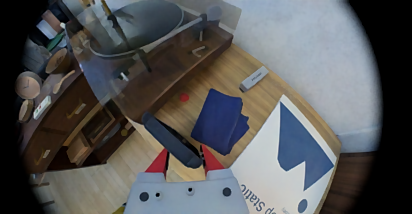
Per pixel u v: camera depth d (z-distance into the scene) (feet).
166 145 0.304
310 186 0.658
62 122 1.023
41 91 0.840
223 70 1.001
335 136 0.836
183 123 0.822
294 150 0.764
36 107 0.764
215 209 0.175
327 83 0.704
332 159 0.733
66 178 2.298
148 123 0.313
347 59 0.456
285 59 0.897
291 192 0.650
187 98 0.807
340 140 0.863
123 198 2.382
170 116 0.834
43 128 0.792
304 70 0.817
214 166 0.334
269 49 0.949
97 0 2.917
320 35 0.525
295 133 0.813
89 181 2.408
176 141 0.301
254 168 0.716
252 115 0.869
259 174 0.702
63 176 2.298
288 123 0.840
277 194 0.649
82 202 2.135
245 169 0.713
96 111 2.102
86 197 2.219
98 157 2.470
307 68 0.782
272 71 1.043
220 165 0.338
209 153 0.394
